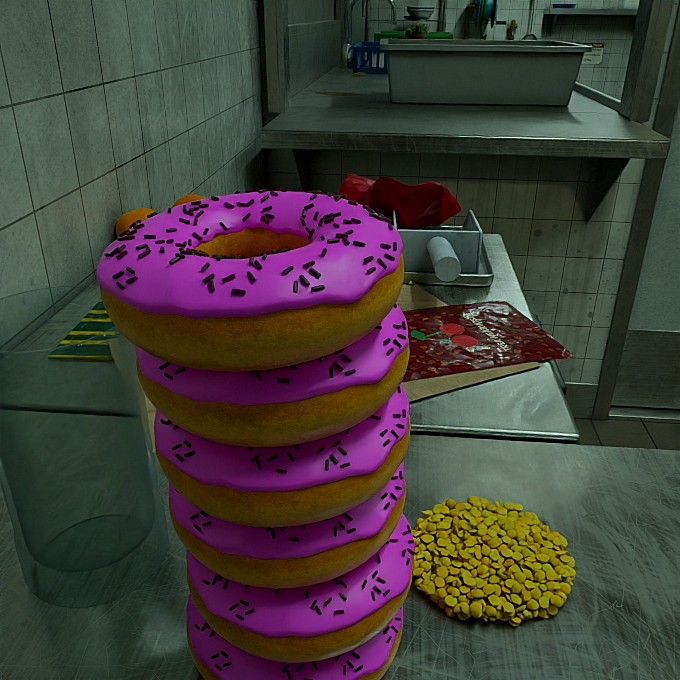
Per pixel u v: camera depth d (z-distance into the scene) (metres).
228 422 0.212
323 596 0.264
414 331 0.637
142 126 0.903
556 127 1.454
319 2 2.563
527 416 0.509
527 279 1.781
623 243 1.713
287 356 0.193
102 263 0.211
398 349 0.233
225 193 1.341
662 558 0.378
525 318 0.668
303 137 1.394
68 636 0.328
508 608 0.332
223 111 1.297
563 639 0.329
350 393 0.217
